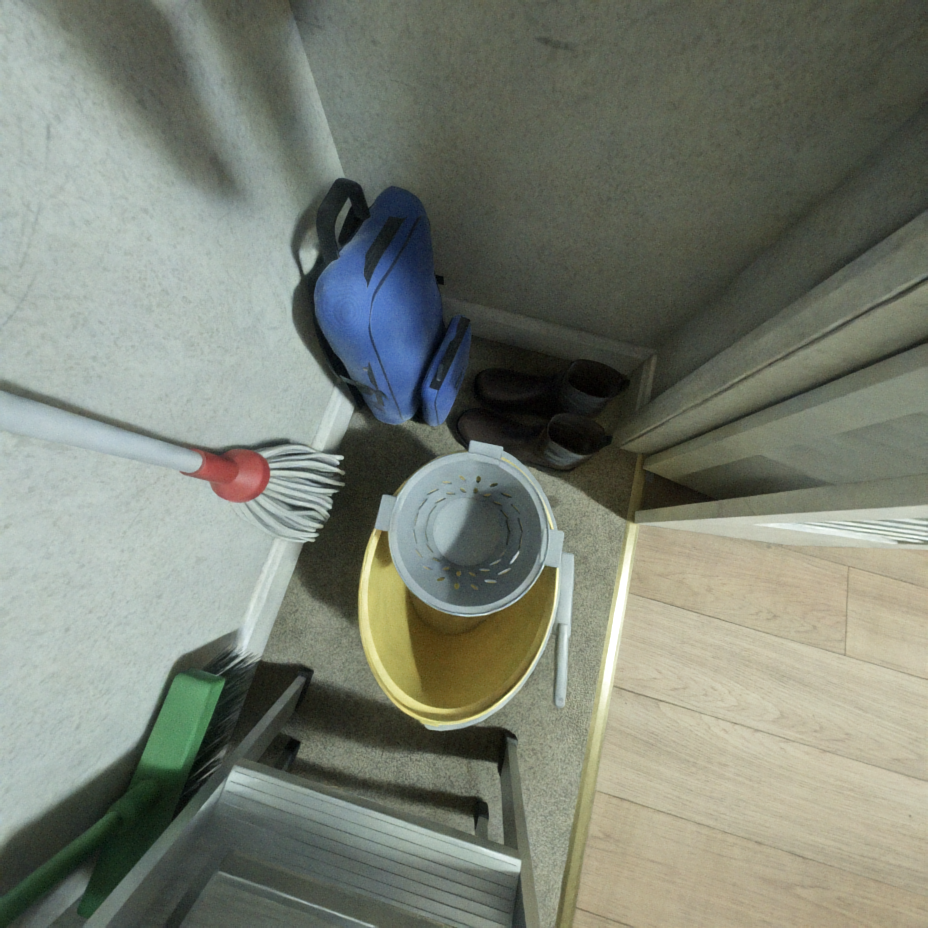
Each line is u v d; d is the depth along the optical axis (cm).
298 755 63.1
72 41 21.6
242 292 39.9
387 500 44.6
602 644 67.6
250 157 36.1
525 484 45.4
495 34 33.6
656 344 69.4
